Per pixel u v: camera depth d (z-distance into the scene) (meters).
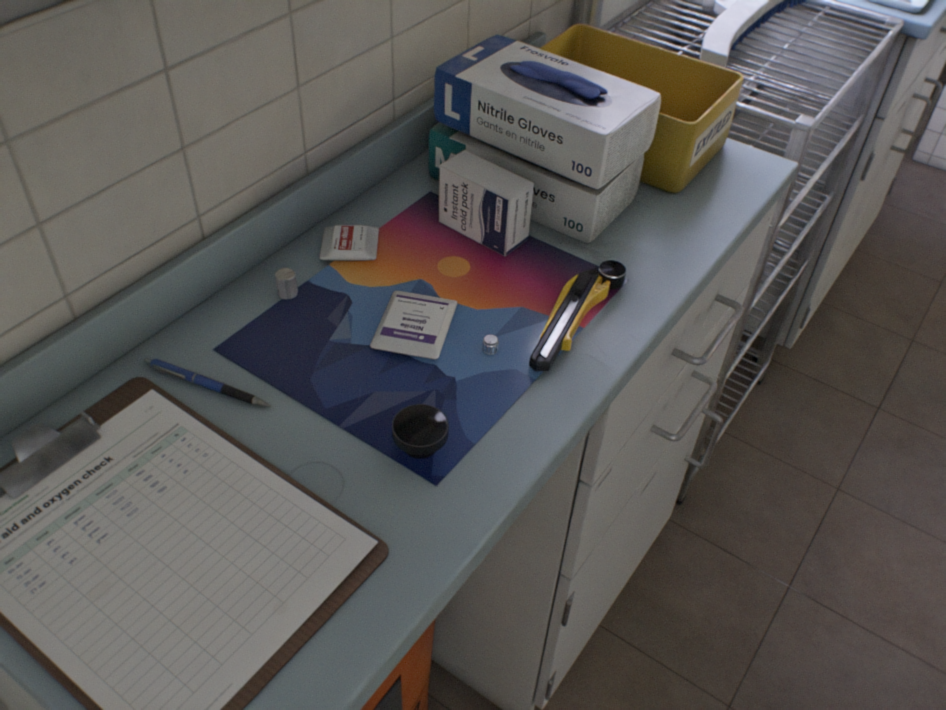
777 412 2.055
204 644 0.635
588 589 1.291
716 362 1.363
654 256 0.996
